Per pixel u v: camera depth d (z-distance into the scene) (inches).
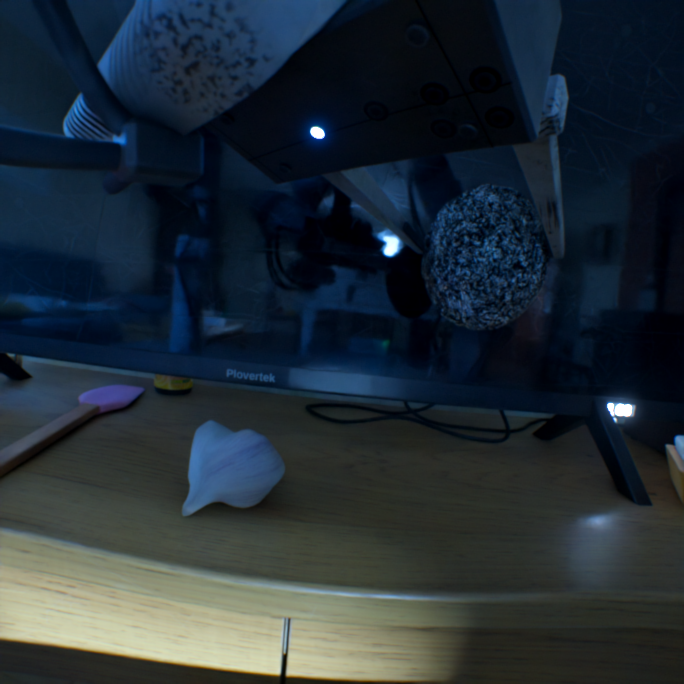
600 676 7.74
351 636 7.58
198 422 15.64
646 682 7.76
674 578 7.42
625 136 12.89
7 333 13.90
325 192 13.28
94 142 2.53
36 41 12.58
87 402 14.50
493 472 13.40
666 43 12.47
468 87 3.51
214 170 13.19
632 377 13.96
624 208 13.21
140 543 7.33
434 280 9.24
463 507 10.62
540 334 13.79
